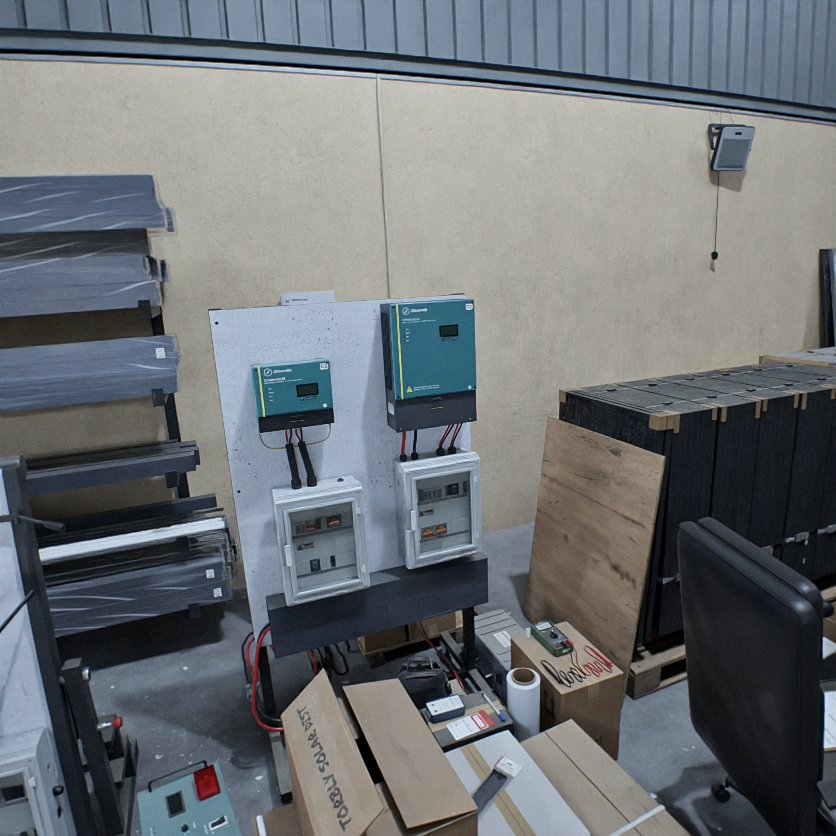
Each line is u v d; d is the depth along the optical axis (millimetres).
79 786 1689
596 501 2538
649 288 4243
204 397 3240
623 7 3699
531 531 4138
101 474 2541
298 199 3206
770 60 4245
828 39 4432
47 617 1665
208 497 3092
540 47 3546
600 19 3657
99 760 1758
